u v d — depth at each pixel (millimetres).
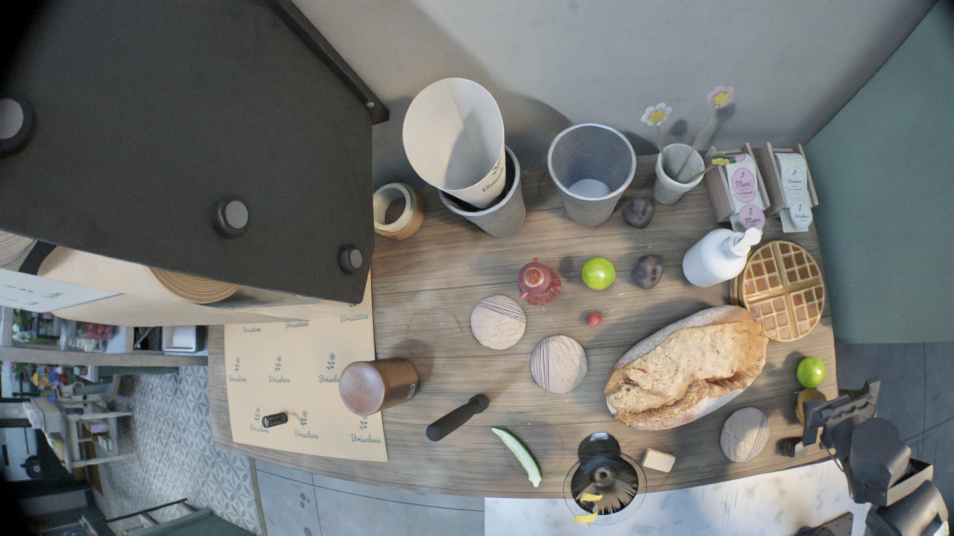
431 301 642
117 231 138
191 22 171
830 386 445
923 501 147
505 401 580
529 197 635
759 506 501
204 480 1794
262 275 264
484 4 320
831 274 492
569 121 561
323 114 356
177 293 206
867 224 380
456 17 336
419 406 613
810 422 337
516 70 434
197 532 1434
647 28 349
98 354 478
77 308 270
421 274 657
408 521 1443
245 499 1682
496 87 468
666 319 544
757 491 510
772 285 475
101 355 486
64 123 94
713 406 427
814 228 498
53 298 185
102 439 1898
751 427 460
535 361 570
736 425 470
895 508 171
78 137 105
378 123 498
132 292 207
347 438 634
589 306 577
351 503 1523
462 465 576
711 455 483
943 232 224
